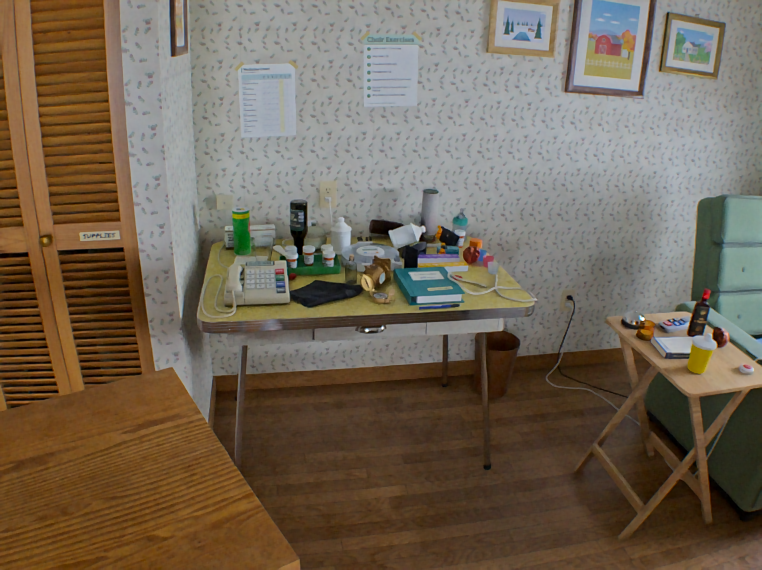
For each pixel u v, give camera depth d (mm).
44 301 1653
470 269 2157
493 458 2291
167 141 1563
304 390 2689
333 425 2458
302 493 2077
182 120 1866
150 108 1464
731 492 1898
